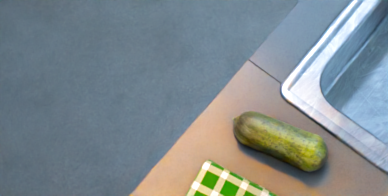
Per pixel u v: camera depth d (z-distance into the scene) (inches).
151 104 64.00
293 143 22.34
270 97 25.41
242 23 66.78
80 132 63.78
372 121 30.94
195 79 64.55
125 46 67.72
